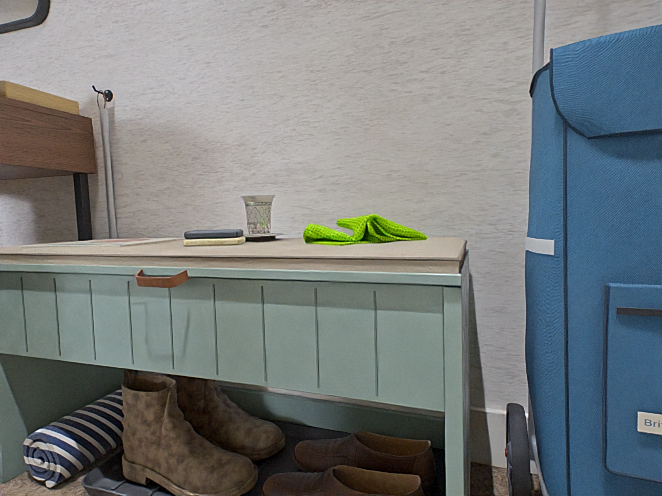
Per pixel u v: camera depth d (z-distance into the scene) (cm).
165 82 105.5
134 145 110.8
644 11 70.3
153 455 78.7
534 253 54.1
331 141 91.2
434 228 85.0
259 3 94.6
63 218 122.2
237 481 74.2
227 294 61.7
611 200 45.8
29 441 81.9
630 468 46.7
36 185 124.9
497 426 82.5
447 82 81.8
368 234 66.9
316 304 56.5
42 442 80.9
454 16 80.4
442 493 75.2
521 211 79.0
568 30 74.1
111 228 112.6
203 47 100.7
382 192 88.1
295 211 95.7
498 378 83.1
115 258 68.1
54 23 116.7
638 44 43.0
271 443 86.0
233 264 60.2
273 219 98.0
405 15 83.6
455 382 50.5
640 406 45.8
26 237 128.3
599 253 47.1
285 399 96.3
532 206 55.2
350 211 91.0
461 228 83.1
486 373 83.8
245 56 96.9
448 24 80.9
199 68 101.6
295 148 94.4
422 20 82.5
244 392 100.2
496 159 79.8
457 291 49.5
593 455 49.7
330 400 95.0
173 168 106.9
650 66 42.8
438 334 51.1
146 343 68.1
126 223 114.0
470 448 84.7
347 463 78.3
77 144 108.1
